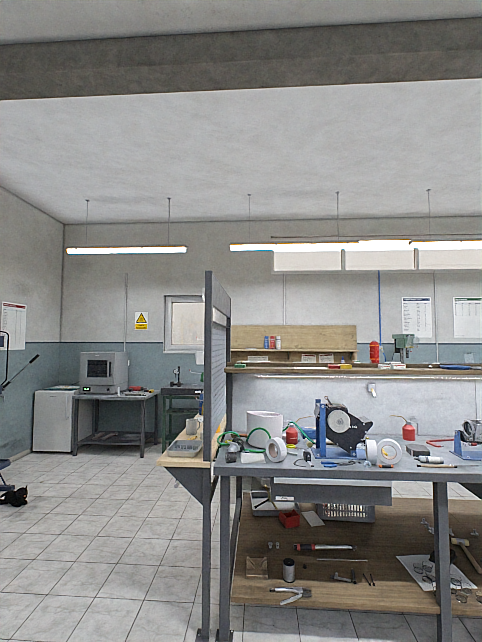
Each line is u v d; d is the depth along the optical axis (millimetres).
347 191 4071
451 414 2231
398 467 1675
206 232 5096
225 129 2886
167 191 4087
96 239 5204
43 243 4755
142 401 4361
